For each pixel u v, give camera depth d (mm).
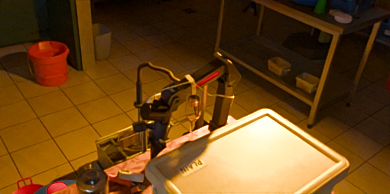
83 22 3266
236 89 3447
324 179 1186
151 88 3347
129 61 3747
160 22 4683
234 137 1349
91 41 3407
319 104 2894
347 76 3837
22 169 2398
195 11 5118
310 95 2993
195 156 1247
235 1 5617
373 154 2801
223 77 1389
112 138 2259
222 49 3595
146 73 3569
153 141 1330
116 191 1374
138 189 1362
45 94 3137
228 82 1375
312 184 1163
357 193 2447
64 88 3240
